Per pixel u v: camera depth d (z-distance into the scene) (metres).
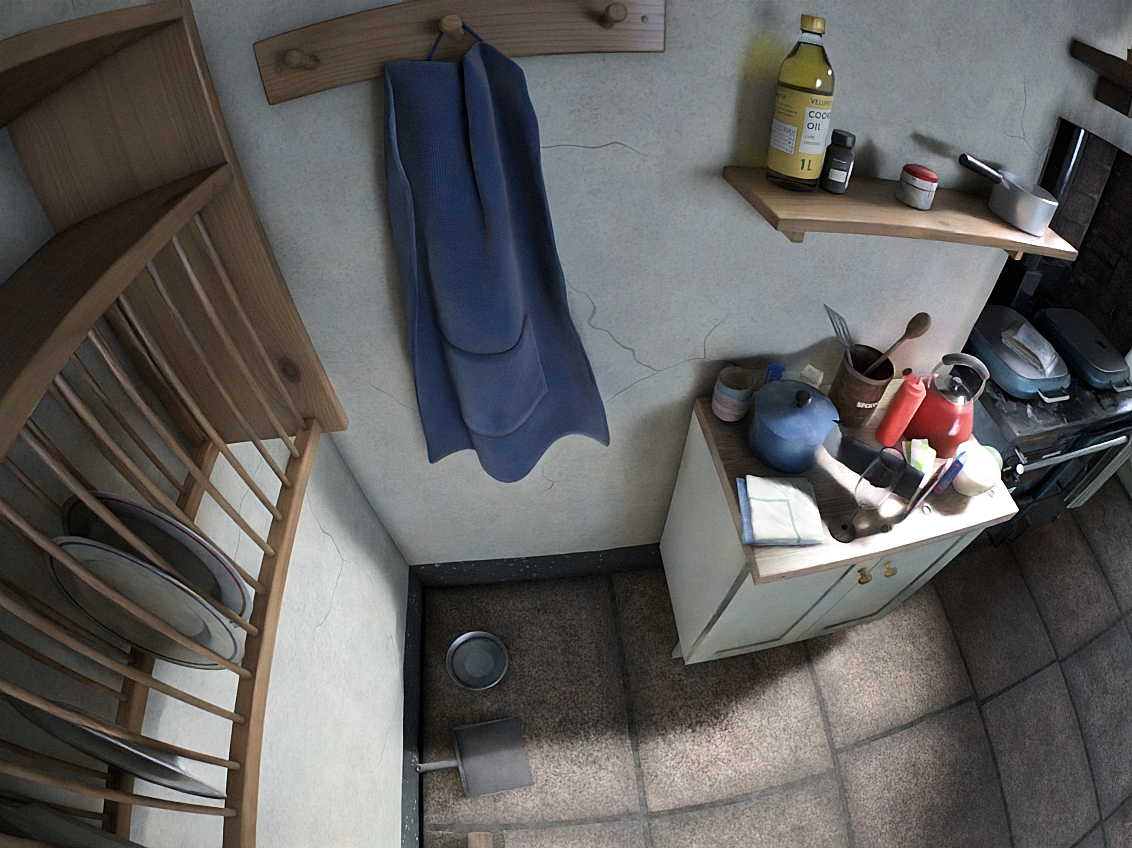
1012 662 1.210
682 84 0.587
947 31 0.455
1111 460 1.048
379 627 1.220
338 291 0.811
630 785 1.219
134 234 0.241
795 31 0.508
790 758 1.200
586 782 1.237
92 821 0.254
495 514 1.372
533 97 0.598
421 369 0.921
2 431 0.137
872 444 0.939
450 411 1.045
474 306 0.725
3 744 0.175
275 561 0.435
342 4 0.463
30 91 0.174
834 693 1.313
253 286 0.424
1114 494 1.547
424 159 0.561
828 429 0.842
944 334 0.964
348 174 0.658
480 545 1.508
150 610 0.337
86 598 0.313
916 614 1.435
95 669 0.341
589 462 1.225
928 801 0.988
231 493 0.671
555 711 1.395
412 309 0.734
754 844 1.039
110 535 0.335
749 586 0.885
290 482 0.500
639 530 1.507
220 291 0.421
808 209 0.566
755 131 0.636
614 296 0.870
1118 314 1.051
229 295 0.404
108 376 0.431
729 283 0.857
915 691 1.251
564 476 1.265
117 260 0.215
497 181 0.577
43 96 0.220
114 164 0.300
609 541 1.543
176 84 0.266
